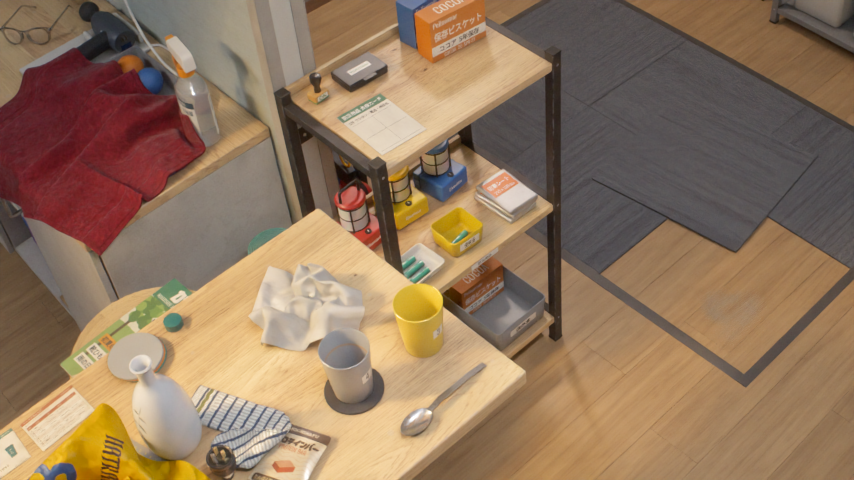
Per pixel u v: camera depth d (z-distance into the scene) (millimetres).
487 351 1650
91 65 2231
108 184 2034
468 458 2623
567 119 3440
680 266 3064
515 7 3837
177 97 2062
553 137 2342
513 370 1629
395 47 2208
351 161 1999
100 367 1587
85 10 2346
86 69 2214
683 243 3122
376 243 2372
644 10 3859
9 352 2741
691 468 2636
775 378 2825
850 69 3697
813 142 3428
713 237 3128
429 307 1636
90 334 1960
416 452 1527
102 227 1973
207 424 1529
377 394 1582
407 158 1997
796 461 2662
